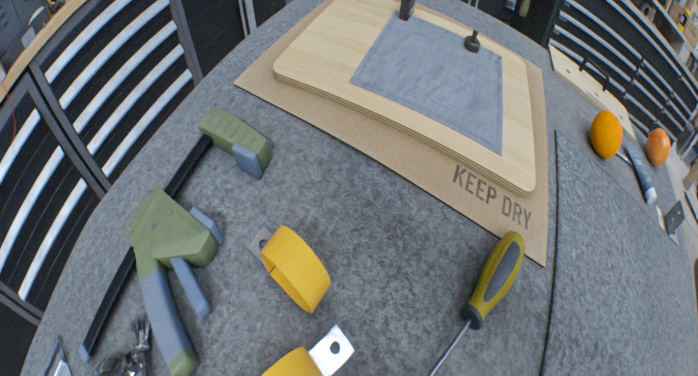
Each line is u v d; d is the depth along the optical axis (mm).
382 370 212
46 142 559
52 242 637
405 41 424
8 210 421
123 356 199
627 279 220
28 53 388
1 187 380
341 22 454
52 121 566
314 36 430
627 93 1022
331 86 362
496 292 210
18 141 425
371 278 254
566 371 184
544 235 264
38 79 462
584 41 1043
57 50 507
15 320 451
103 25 644
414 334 227
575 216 274
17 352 443
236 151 290
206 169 316
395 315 236
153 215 254
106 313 204
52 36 468
